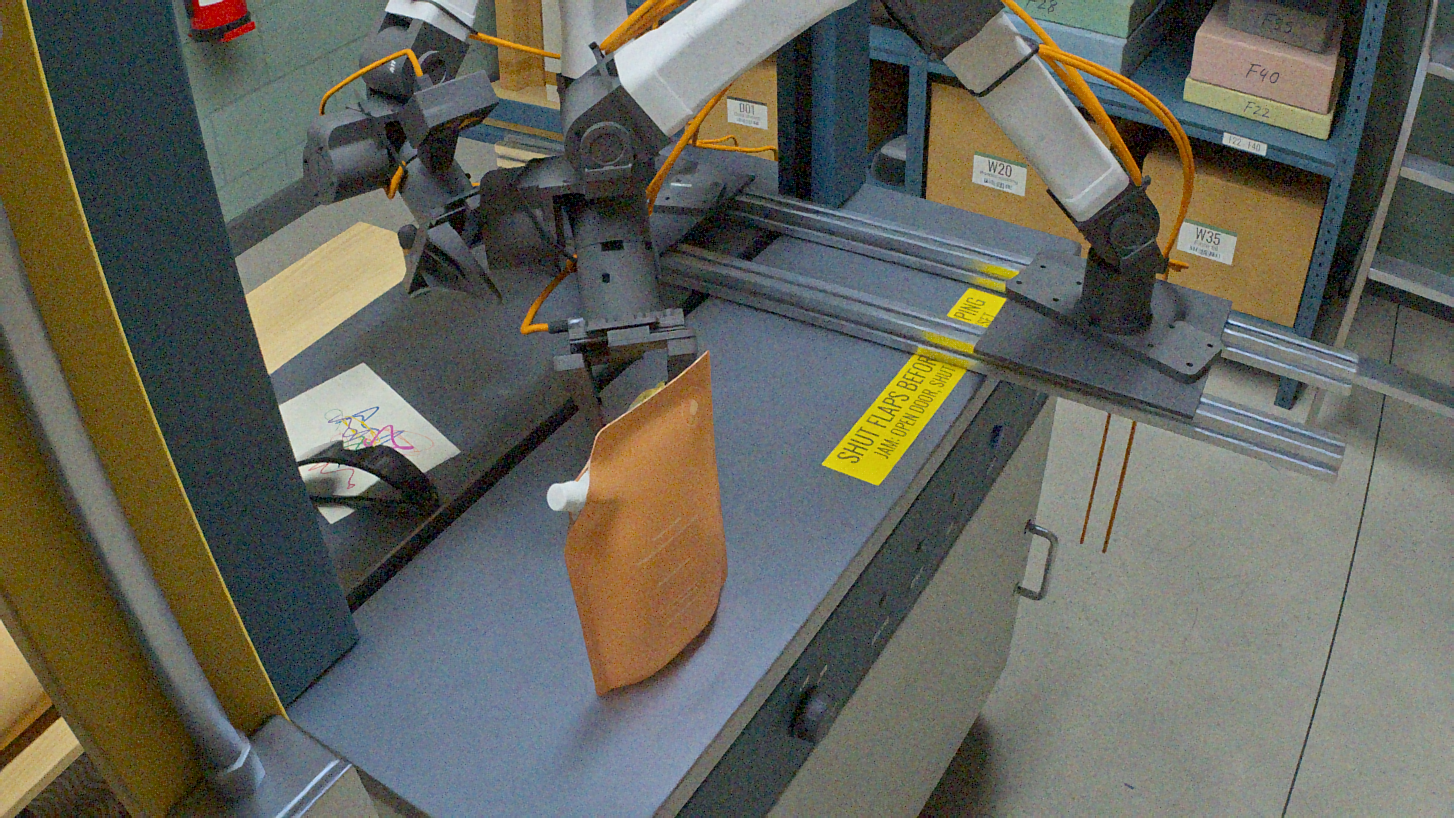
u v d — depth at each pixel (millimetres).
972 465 1051
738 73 774
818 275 1138
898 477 903
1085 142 854
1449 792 1478
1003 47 790
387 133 931
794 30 761
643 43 777
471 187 943
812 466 916
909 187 2452
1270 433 884
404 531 866
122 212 511
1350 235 2541
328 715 726
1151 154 2215
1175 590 1858
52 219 294
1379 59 2265
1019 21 2160
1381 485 2036
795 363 1024
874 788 1143
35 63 271
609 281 817
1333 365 958
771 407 976
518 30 3289
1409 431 2161
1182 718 1648
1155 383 929
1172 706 1668
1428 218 2394
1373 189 2443
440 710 731
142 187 517
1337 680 1677
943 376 1003
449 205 901
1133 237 899
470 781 687
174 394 576
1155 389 923
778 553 842
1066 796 1555
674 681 750
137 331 542
